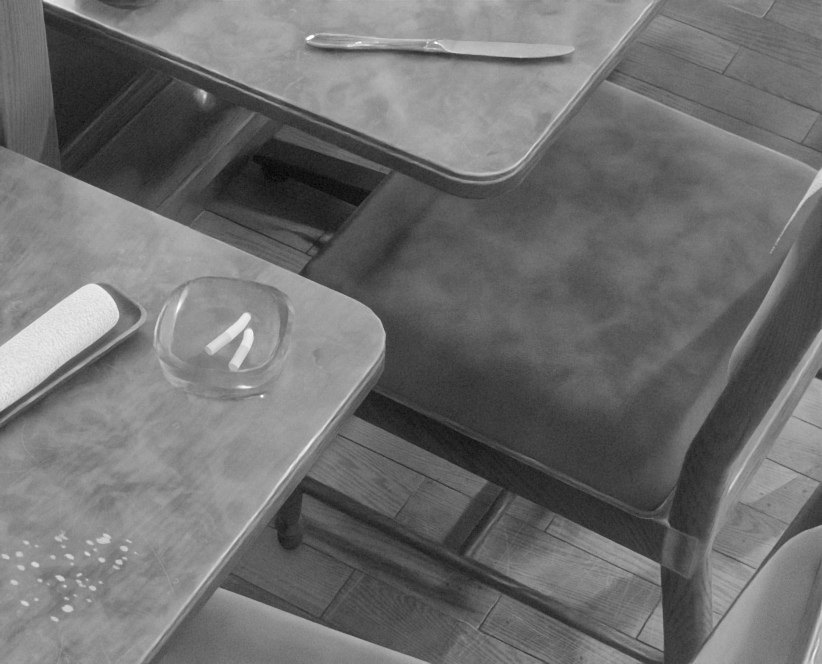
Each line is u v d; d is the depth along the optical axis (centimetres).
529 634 207.8
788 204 195.0
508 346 180.5
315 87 168.6
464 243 189.3
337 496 204.1
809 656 110.6
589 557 214.8
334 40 171.3
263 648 157.3
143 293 151.5
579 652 206.3
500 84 169.5
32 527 136.0
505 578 197.5
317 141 259.7
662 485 176.1
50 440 141.3
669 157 198.1
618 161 197.6
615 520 178.5
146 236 155.8
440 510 218.8
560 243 189.6
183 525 136.5
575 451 176.7
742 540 216.9
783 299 150.1
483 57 172.0
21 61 169.1
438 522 217.6
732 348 183.6
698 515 171.9
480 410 180.1
